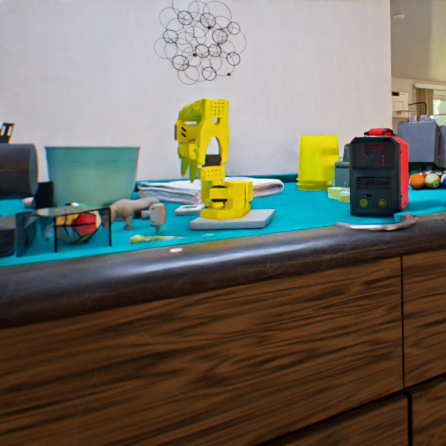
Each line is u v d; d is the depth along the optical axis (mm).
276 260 483
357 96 3310
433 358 617
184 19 2610
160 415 429
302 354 510
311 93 3105
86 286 391
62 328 387
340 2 3237
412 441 579
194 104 886
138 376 419
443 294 628
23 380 372
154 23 2567
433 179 1458
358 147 936
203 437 450
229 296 466
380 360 569
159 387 429
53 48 2307
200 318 450
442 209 747
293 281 505
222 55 2775
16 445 370
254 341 480
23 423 372
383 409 554
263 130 2915
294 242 517
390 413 559
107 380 405
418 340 602
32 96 2258
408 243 578
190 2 2675
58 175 837
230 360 466
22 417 372
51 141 2300
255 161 2885
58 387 385
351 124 3280
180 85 2641
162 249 481
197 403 447
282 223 857
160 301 430
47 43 2294
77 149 832
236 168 2818
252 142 2875
